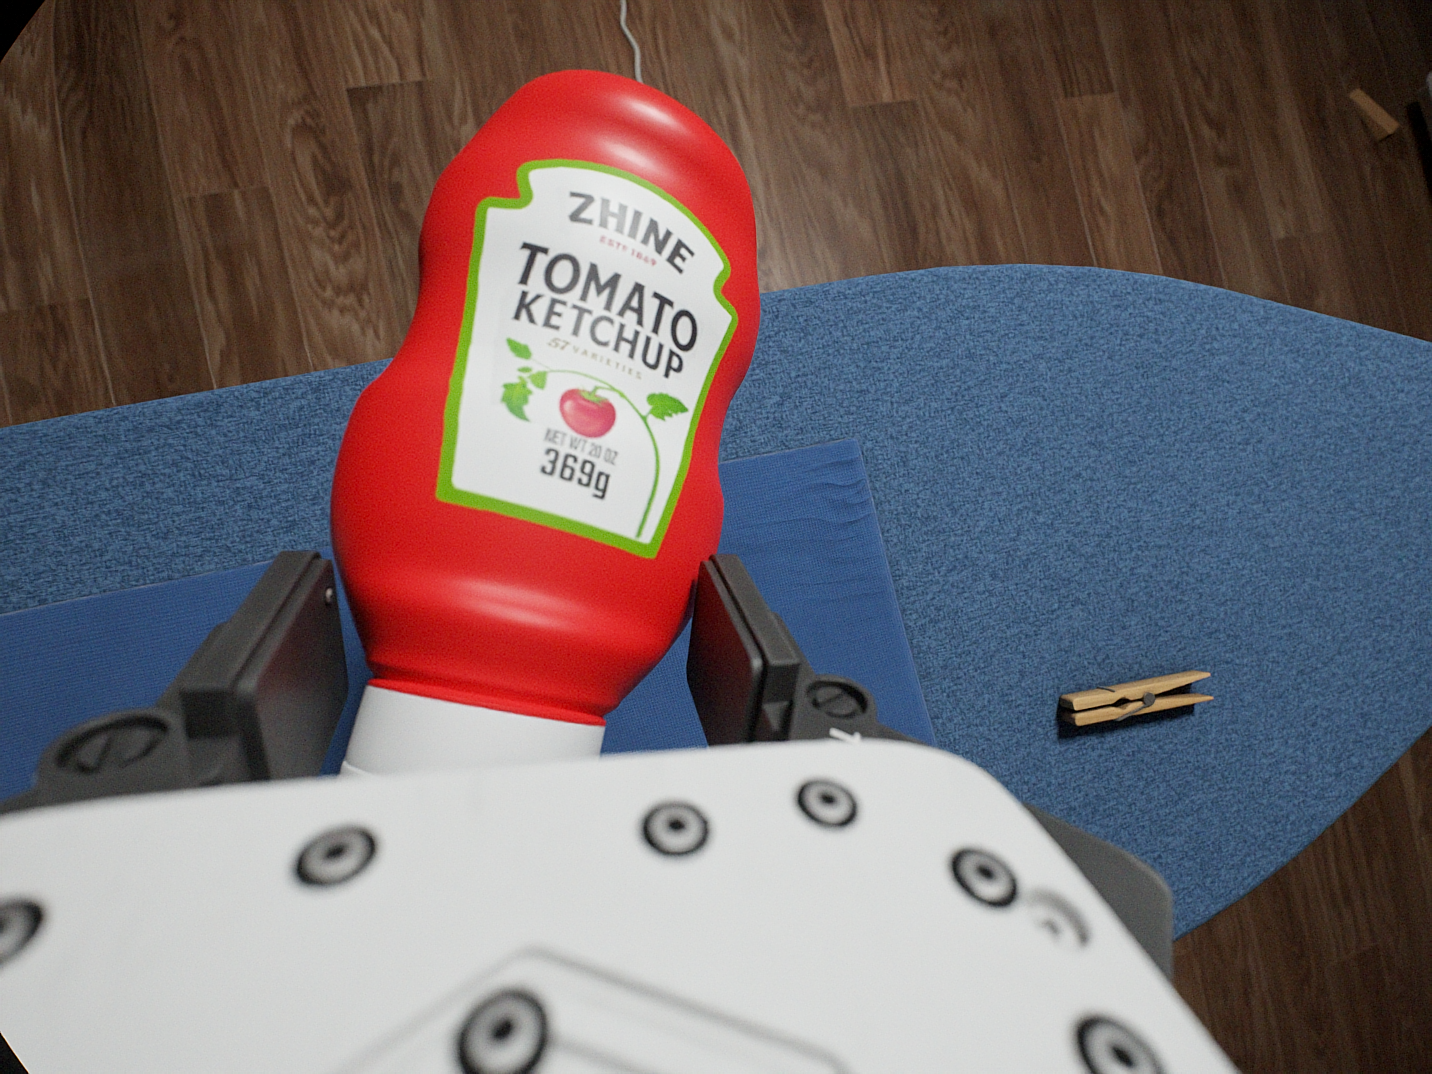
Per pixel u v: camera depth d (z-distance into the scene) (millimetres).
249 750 84
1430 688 330
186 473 243
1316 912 1304
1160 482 310
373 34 1086
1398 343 337
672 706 266
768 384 281
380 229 1074
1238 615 313
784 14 1206
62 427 237
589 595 118
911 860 55
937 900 52
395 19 1093
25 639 231
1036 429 300
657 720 265
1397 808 1347
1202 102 1348
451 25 1107
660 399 132
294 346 1045
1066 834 90
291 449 249
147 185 1020
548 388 119
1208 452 315
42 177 996
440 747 104
